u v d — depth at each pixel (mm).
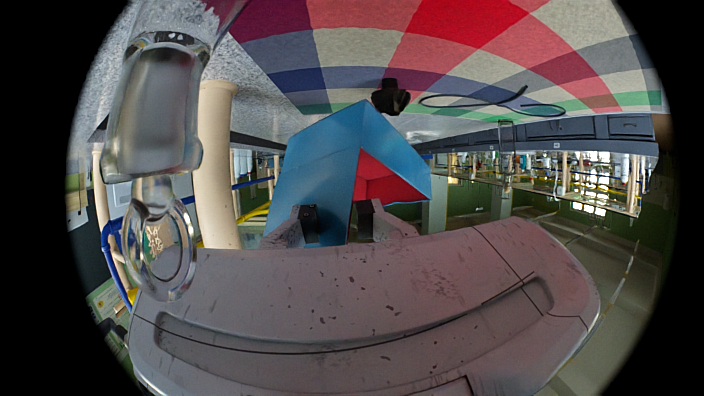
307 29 113
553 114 273
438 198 5889
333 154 140
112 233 101
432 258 66
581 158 1444
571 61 90
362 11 99
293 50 142
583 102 162
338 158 135
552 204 7480
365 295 54
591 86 108
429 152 3702
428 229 5984
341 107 368
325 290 54
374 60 180
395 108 226
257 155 1642
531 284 52
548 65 118
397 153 174
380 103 228
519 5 60
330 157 140
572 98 168
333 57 168
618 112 120
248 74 172
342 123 149
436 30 118
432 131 733
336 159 135
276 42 122
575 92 146
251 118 369
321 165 143
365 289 56
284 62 161
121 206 484
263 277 56
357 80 236
